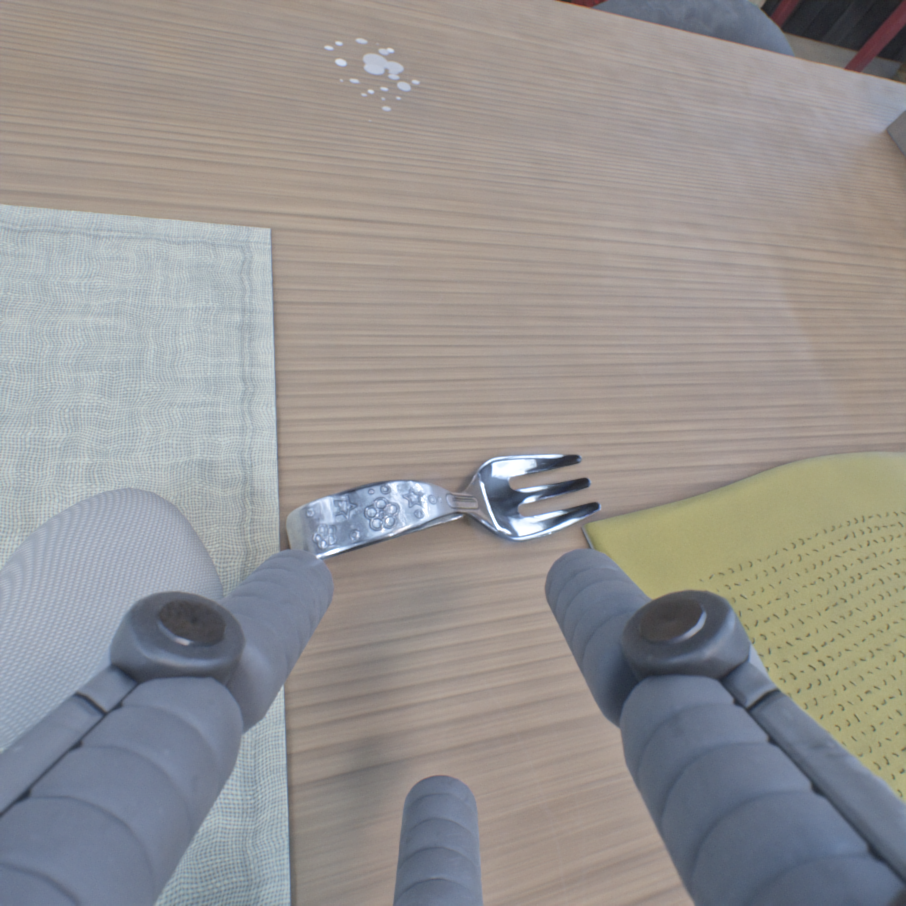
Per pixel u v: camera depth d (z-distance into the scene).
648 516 0.196
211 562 0.137
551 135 0.285
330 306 0.202
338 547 0.145
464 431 0.196
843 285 0.302
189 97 0.226
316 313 0.199
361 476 0.178
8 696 0.108
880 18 2.438
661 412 0.226
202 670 0.062
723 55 0.380
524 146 0.275
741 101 0.359
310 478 0.173
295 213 0.216
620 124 0.307
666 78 0.344
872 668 0.197
